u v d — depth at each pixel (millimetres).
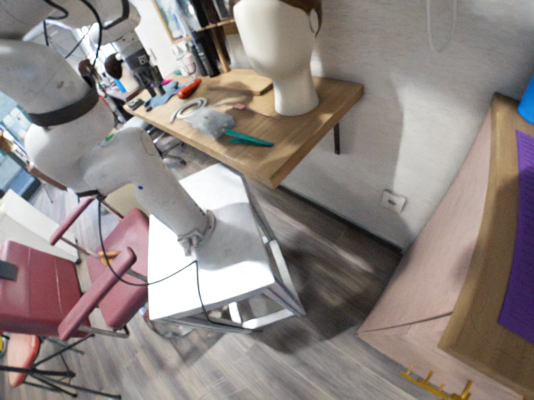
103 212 1815
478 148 316
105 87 2151
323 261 1075
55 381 584
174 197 412
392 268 949
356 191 898
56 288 586
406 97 451
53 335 450
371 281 944
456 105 365
